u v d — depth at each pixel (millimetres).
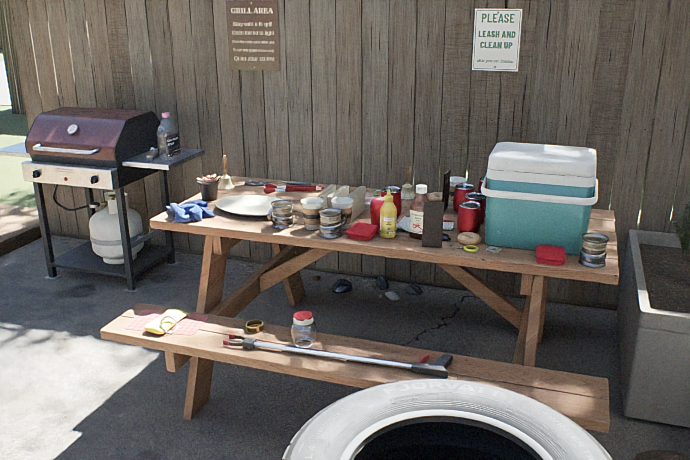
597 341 3303
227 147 4058
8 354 3220
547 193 2342
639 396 2628
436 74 3502
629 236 3287
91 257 4122
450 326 3465
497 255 2387
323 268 4133
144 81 4100
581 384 2180
